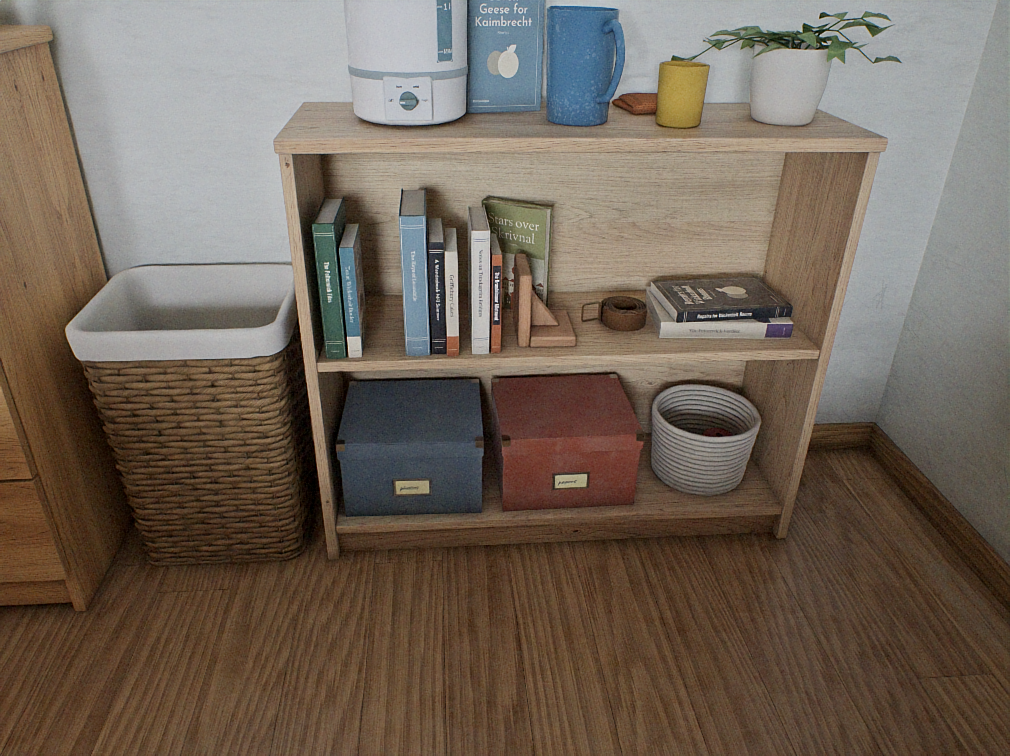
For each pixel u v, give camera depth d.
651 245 1.562
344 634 1.346
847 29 1.420
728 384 1.740
